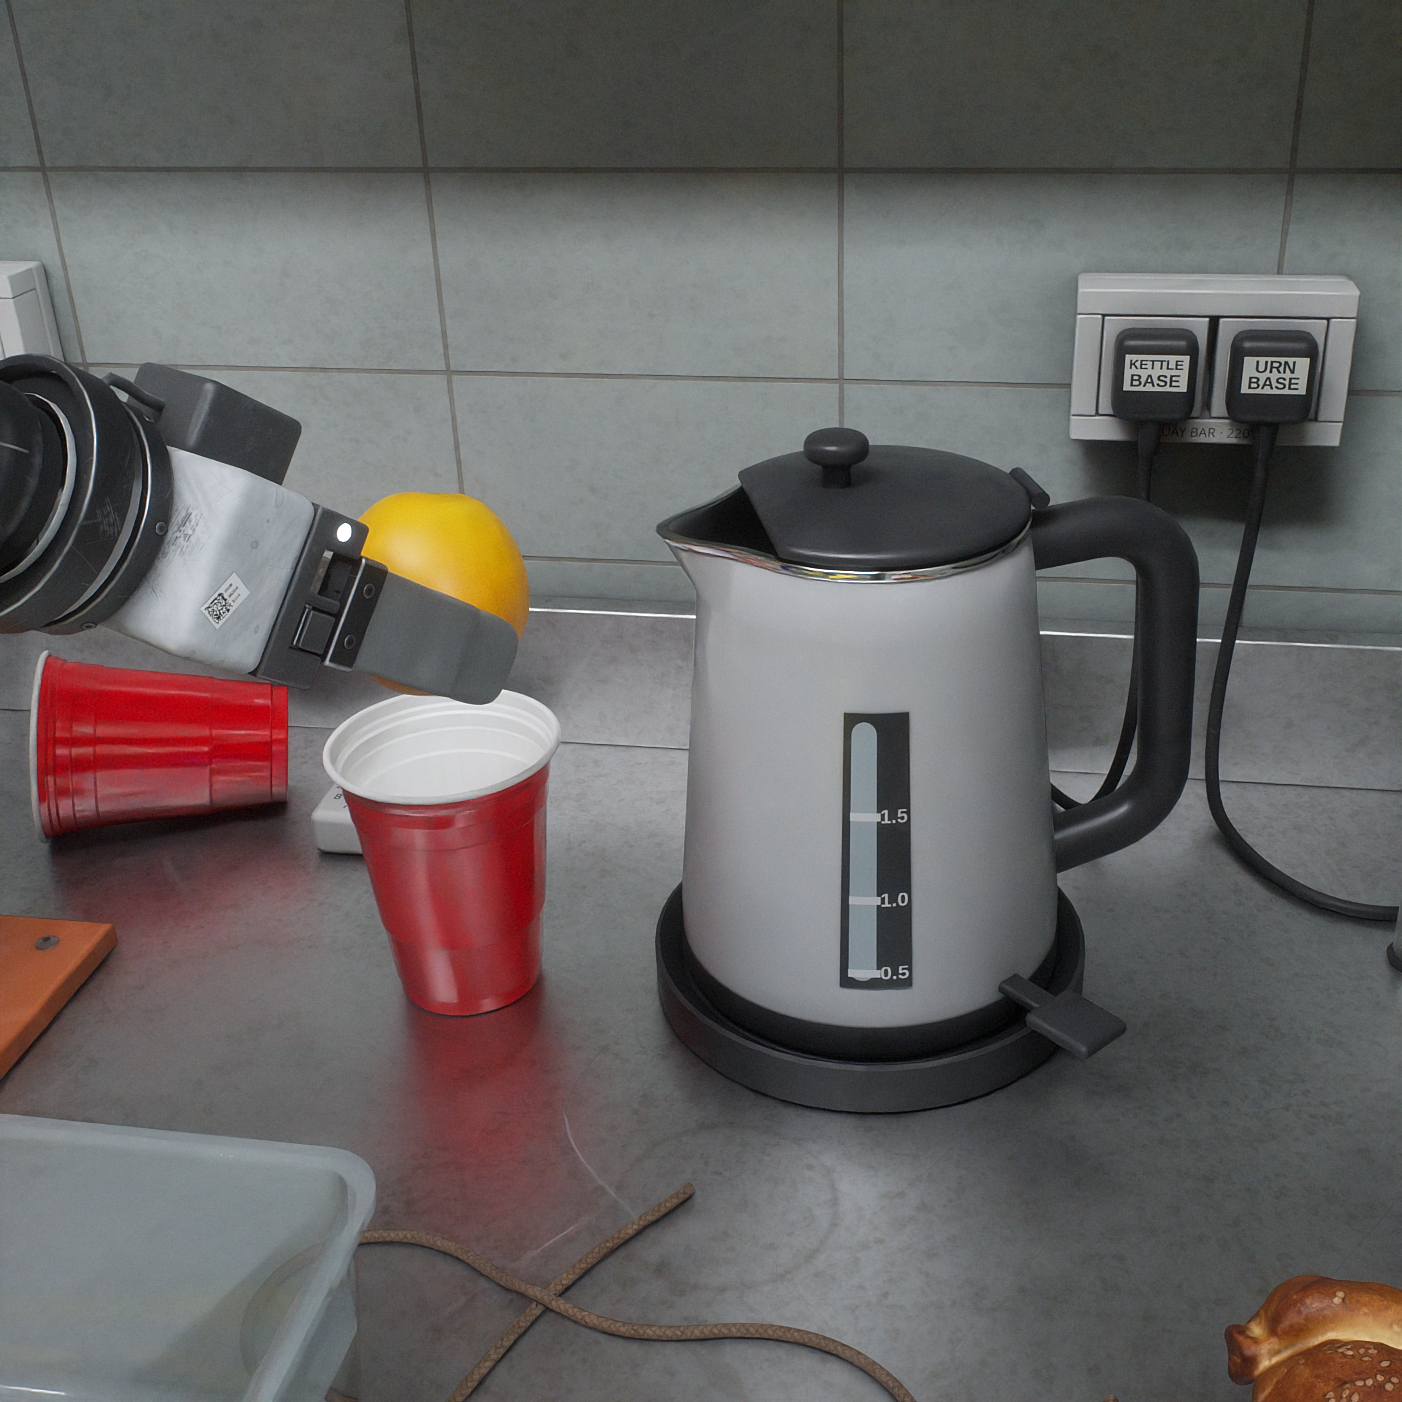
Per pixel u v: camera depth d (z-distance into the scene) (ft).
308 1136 2.064
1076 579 2.725
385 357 2.753
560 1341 1.769
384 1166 2.013
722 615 1.973
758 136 2.492
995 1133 2.035
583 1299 1.820
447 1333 1.783
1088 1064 2.145
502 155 2.570
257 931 2.463
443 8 2.486
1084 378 2.459
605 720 2.921
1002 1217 1.911
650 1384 1.717
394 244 2.663
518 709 2.301
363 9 2.506
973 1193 1.946
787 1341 1.761
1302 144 2.371
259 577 1.392
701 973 2.185
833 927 2.011
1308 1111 2.055
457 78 2.529
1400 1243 1.859
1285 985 2.280
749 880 2.048
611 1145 2.035
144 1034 2.253
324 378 2.788
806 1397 1.697
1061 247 2.491
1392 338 2.470
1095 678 2.727
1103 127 2.405
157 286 2.764
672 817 2.720
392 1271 1.863
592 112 2.518
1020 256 2.507
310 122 2.597
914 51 2.402
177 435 1.433
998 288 2.534
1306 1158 1.982
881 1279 1.833
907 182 2.486
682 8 2.429
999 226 2.492
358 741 2.253
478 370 2.736
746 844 2.035
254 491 1.363
